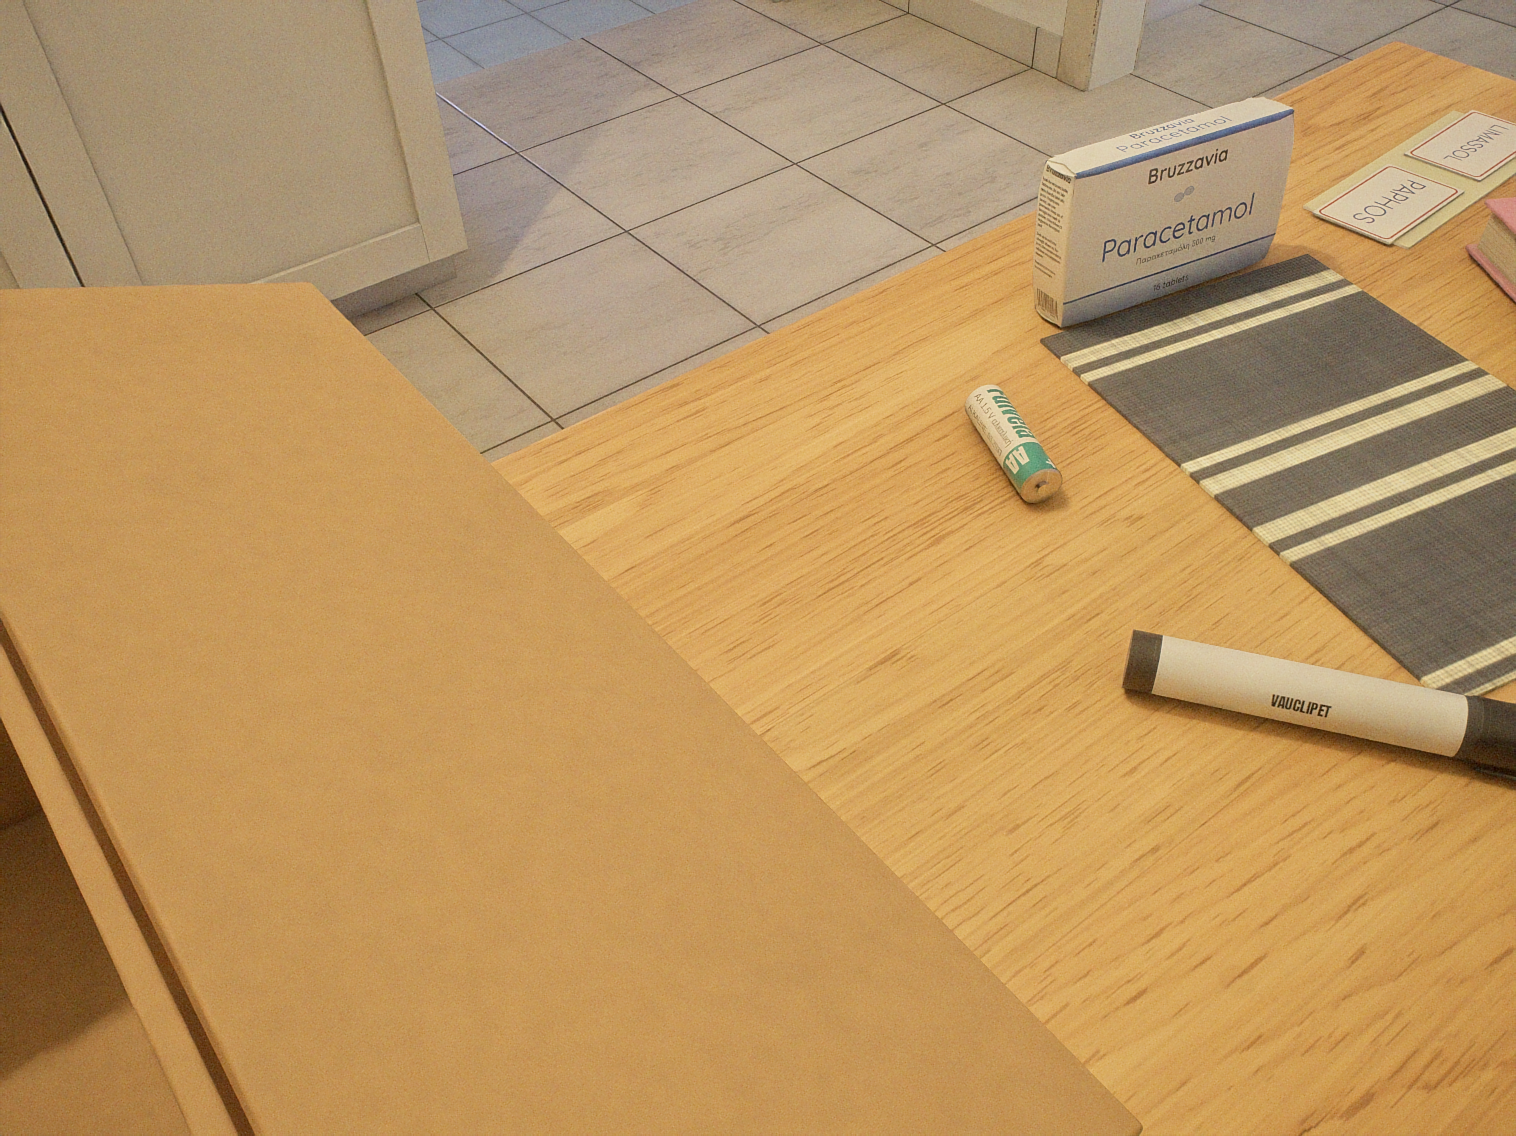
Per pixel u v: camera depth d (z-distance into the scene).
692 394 0.479
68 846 0.167
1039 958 0.315
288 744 0.184
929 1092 0.163
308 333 0.292
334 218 1.756
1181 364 0.482
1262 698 0.355
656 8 2.721
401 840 0.175
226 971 0.152
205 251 1.673
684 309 1.923
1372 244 0.540
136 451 0.236
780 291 1.950
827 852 0.194
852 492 0.438
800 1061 0.162
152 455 0.236
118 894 0.161
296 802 0.176
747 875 0.186
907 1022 0.171
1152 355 0.486
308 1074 0.144
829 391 0.479
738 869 0.186
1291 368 0.478
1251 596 0.399
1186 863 0.333
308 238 1.749
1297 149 0.599
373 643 0.208
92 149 1.526
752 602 0.403
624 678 0.217
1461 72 0.650
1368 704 0.349
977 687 0.376
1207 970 0.312
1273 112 0.490
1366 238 0.543
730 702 0.375
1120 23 2.348
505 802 0.186
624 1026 0.159
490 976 0.160
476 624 0.219
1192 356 0.485
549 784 0.191
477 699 0.203
